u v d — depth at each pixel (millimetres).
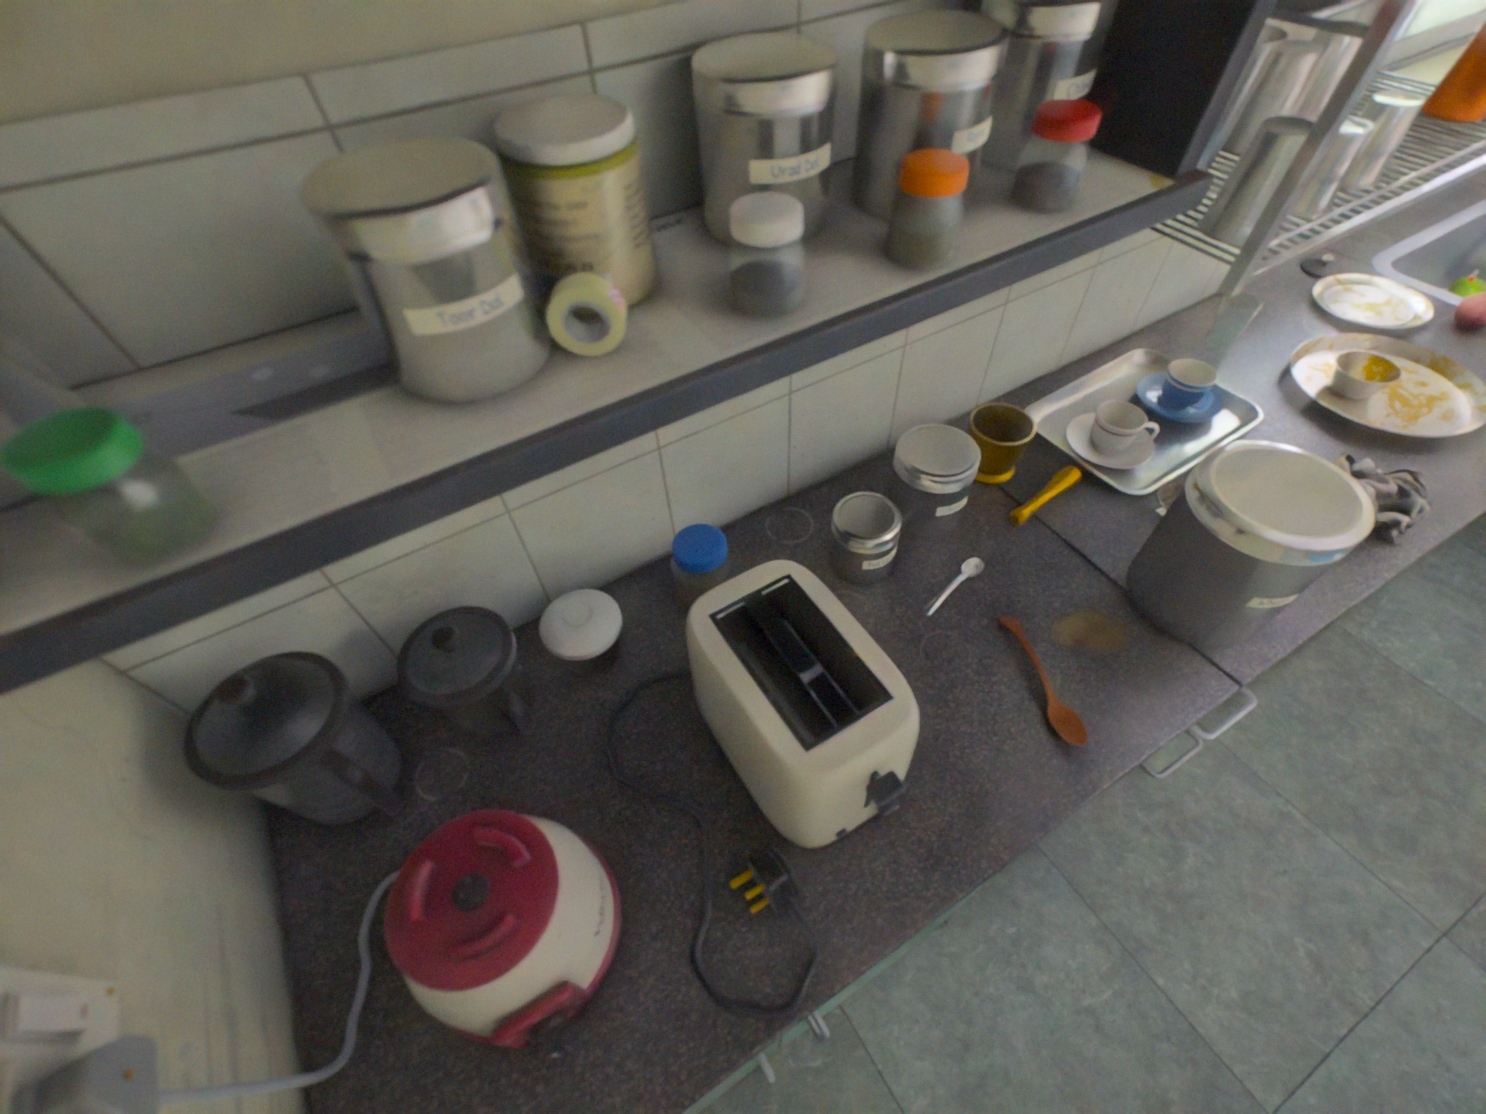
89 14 404
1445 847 1506
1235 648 888
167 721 726
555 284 523
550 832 629
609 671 896
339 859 761
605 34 532
